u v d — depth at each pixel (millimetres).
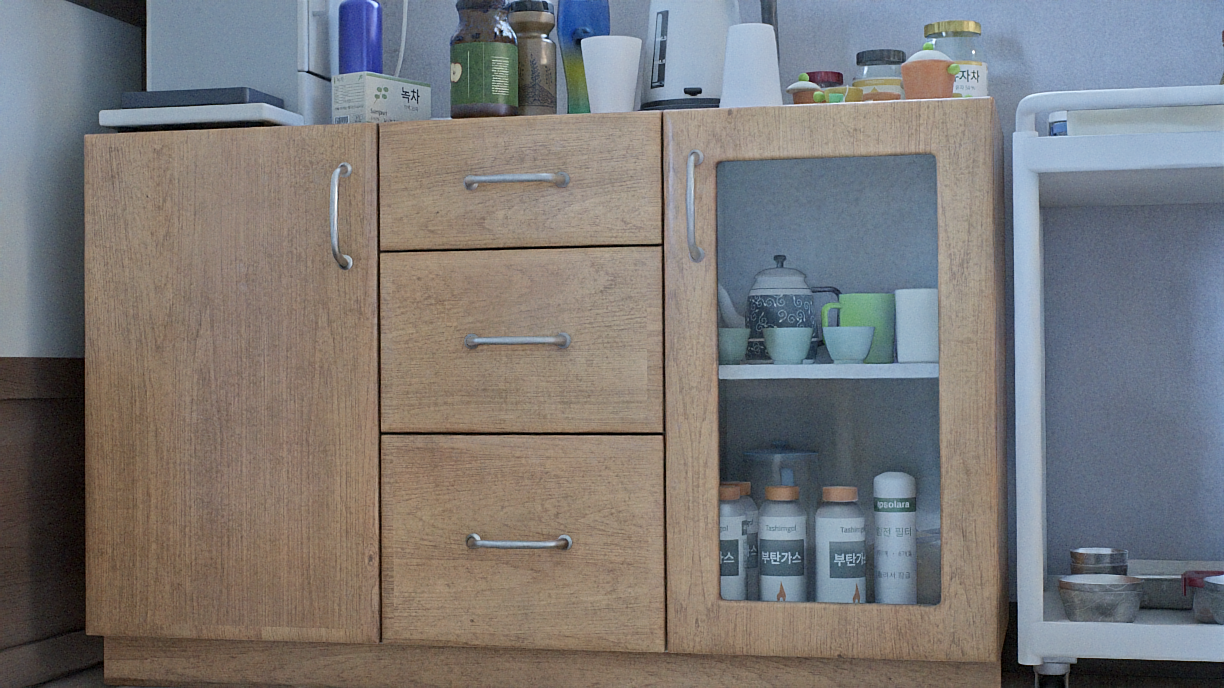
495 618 2486
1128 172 2240
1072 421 2736
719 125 2421
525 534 2477
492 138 2495
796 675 2448
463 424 2501
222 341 2587
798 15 2842
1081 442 2733
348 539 2538
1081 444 2733
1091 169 2214
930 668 2406
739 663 2466
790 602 2396
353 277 2541
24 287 2674
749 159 2415
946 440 2345
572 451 2463
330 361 2548
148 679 2674
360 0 2764
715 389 2420
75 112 2817
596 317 2457
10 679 2606
